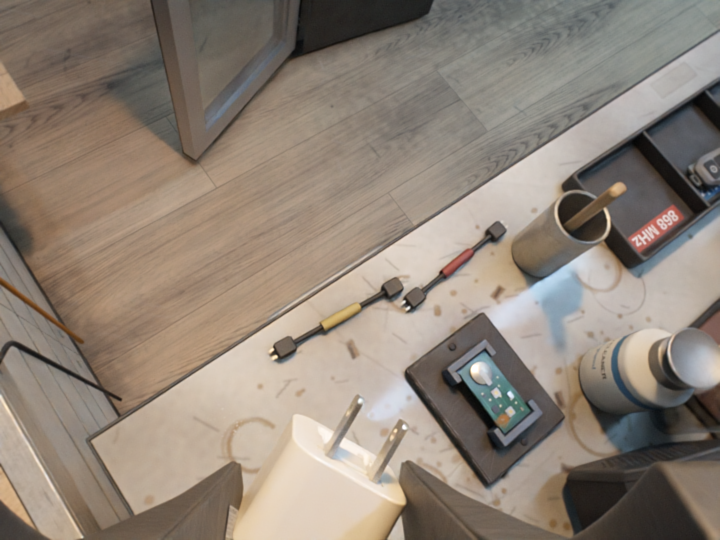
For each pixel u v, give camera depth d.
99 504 0.622
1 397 0.417
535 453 0.429
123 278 1.283
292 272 1.354
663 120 0.553
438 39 1.668
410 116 1.561
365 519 0.128
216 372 0.409
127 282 1.281
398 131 1.538
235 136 1.450
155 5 0.934
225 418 0.400
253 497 0.134
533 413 0.413
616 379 0.407
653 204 0.520
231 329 1.285
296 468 0.127
